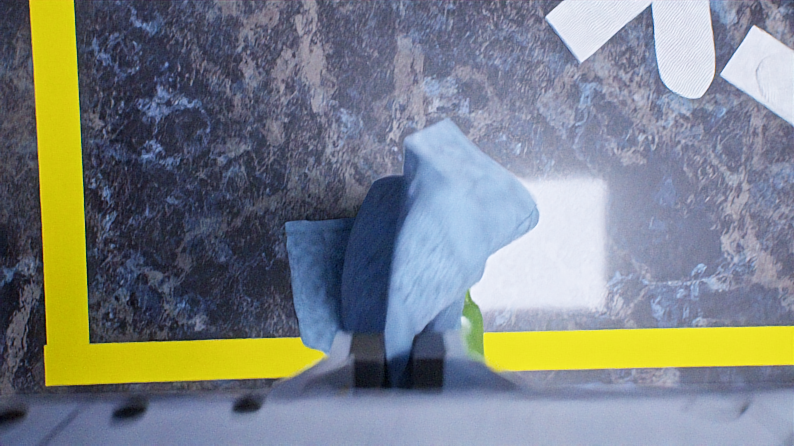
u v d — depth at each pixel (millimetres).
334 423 82
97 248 455
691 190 472
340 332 447
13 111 446
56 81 446
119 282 457
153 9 447
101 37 446
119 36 447
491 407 86
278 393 105
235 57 451
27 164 449
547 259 470
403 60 457
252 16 450
